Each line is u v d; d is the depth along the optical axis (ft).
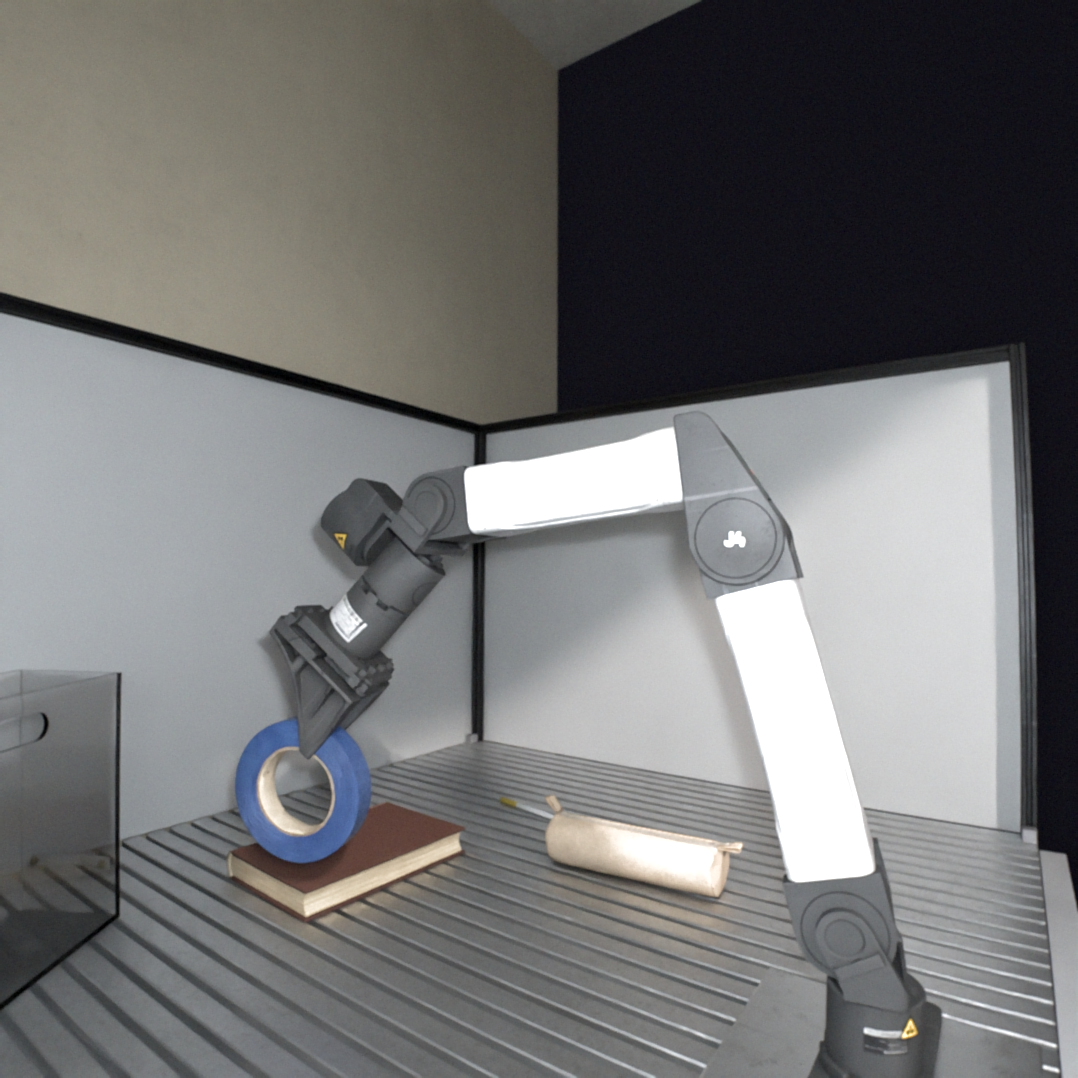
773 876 2.602
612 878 2.589
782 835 1.469
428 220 4.769
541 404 5.839
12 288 2.725
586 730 4.313
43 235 2.819
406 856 2.606
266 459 3.514
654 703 4.053
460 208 5.050
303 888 2.243
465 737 4.728
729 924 2.229
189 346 3.116
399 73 4.562
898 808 3.267
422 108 4.740
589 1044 1.636
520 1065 1.560
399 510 1.862
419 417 4.367
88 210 2.968
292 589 3.623
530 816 3.278
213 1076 1.491
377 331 4.365
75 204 2.923
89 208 2.971
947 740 3.162
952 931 2.153
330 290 4.068
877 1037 1.344
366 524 1.988
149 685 2.990
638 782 3.821
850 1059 1.374
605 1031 1.711
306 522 3.708
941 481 3.233
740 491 1.483
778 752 1.486
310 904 2.266
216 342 3.471
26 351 2.619
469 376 5.087
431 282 4.780
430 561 1.957
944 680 3.184
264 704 3.463
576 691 4.370
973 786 3.088
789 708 1.482
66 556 2.729
